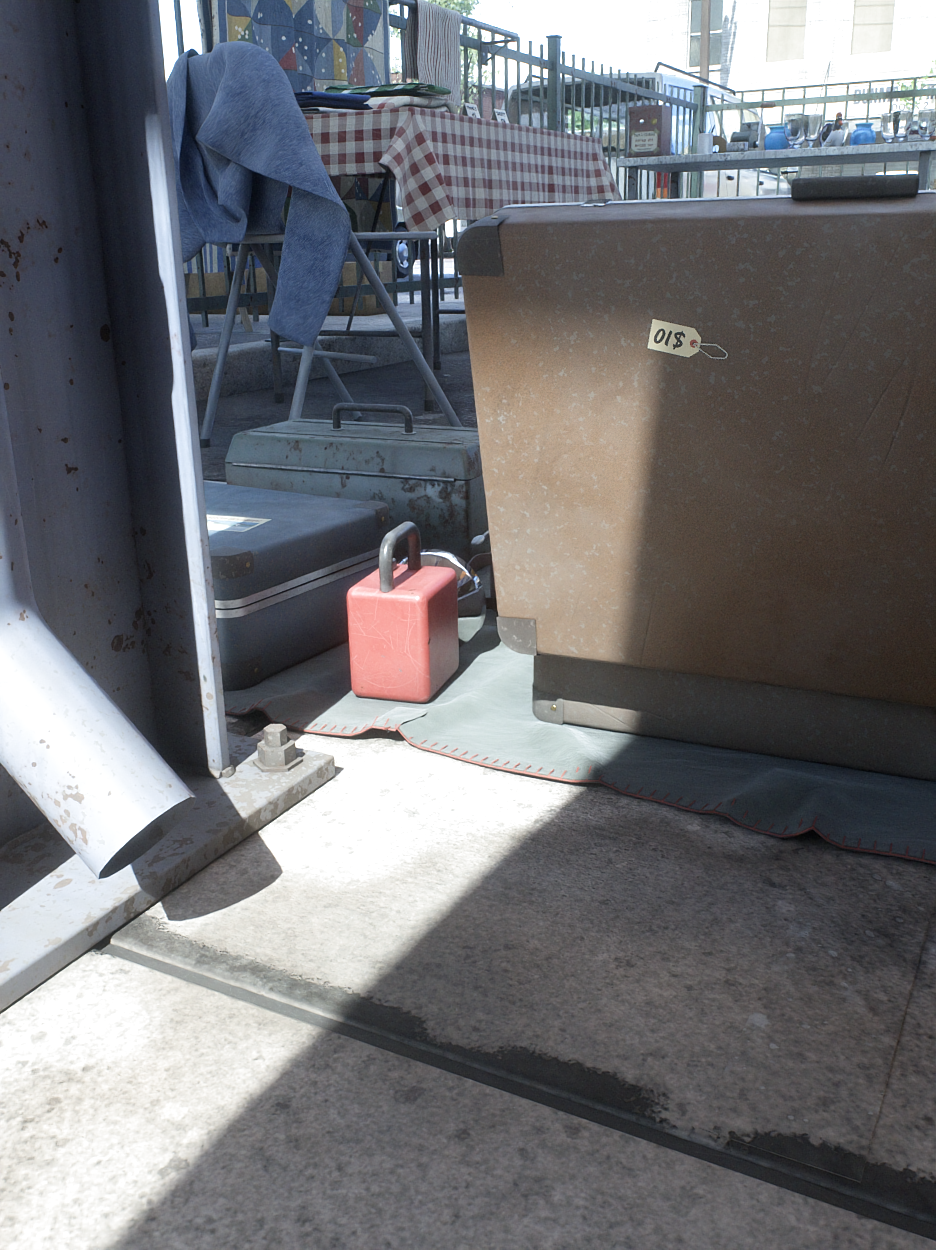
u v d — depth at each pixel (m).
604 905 0.794
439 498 1.549
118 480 0.895
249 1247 0.529
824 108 7.041
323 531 1.246
